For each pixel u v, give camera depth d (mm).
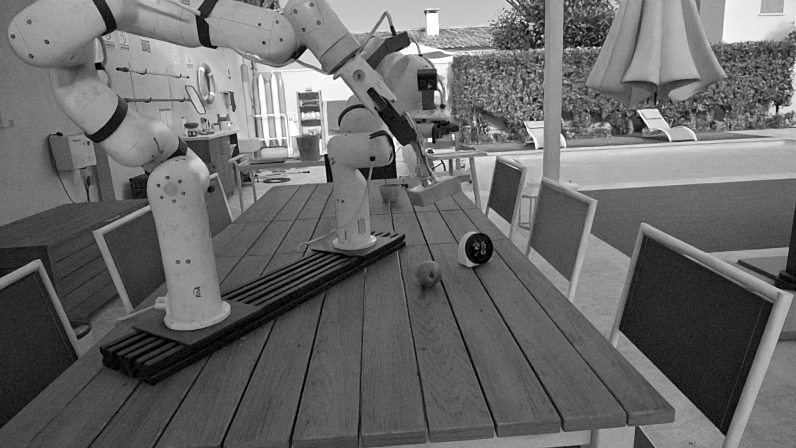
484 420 708
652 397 736
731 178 6314
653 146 10190
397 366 864
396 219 1913
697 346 996
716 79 3840
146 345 910
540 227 1976
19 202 3459
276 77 10357
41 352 1159
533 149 10576
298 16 837
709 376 950
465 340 944
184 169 893
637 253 1261
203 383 842
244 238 1759
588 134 12835
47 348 1182
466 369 843
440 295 1162
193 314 950
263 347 970
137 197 5067
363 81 852
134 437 708
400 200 2260
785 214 4523
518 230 4464
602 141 11426
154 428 727
